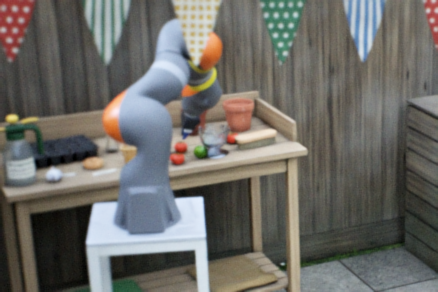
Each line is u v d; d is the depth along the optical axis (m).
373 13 2.783
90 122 4.625
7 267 4.779
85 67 4.656
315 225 5.478
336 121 5.332
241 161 4.404
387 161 5.555
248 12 4.918
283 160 4.546
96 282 3.613
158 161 3.611
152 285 4.791
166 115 3.597
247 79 5.028
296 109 5.208
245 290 4.745
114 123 3.572
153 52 4.776
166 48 3.760
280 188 5.309
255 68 5.036
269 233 5.360
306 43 5.109
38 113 4.617
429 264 5.448
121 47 4.694
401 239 5.766
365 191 5.554
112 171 4.255
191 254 5.195
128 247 3.590
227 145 4.578
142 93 3.649
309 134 5.278
